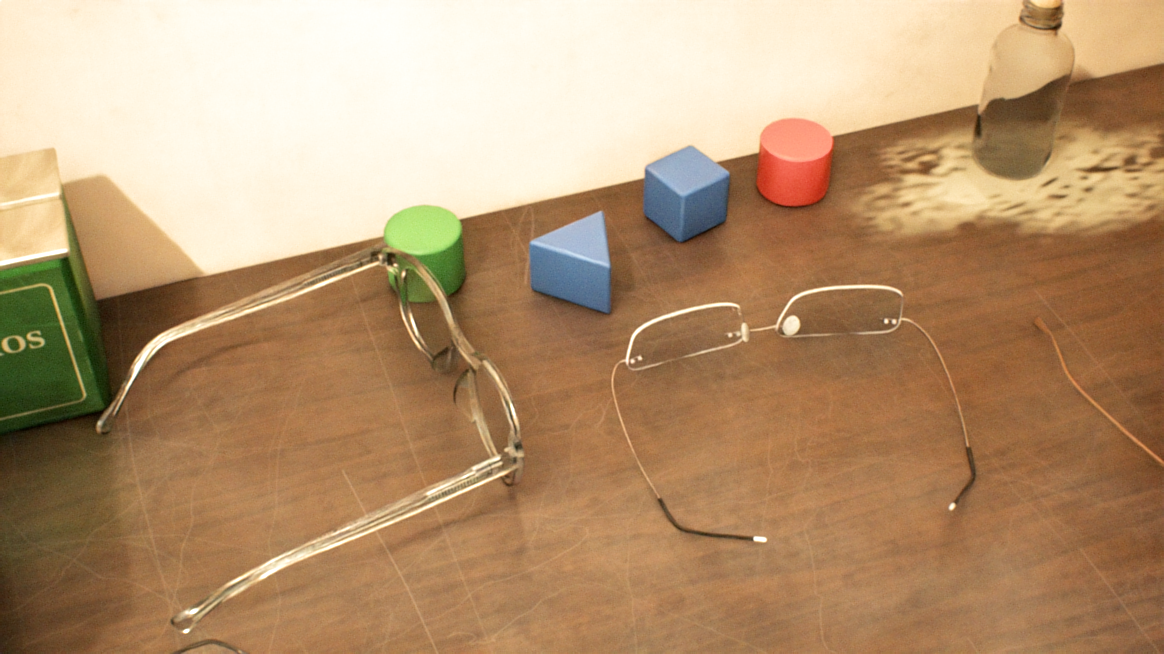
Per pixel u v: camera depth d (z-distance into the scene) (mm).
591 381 656
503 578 578
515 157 744
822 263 713
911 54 789
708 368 661
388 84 692
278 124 686
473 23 686
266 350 672
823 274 707
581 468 619
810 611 565
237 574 580
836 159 773
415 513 602
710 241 726
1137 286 700
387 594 572
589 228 685
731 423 637
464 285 703
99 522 599
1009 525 595
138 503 606
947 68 804
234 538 593
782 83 772
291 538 593
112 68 640
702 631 559
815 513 600
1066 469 616
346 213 731
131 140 665
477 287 702
